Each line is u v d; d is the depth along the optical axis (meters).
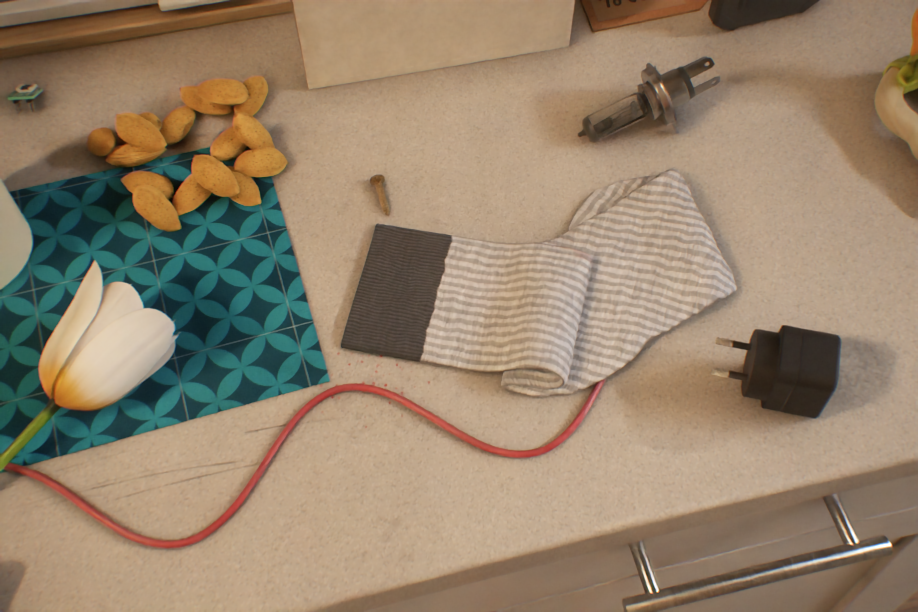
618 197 0.714
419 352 0.658
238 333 0.667
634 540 0.635
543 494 0.620
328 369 0.657
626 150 0.737
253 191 0.705
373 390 0.647
